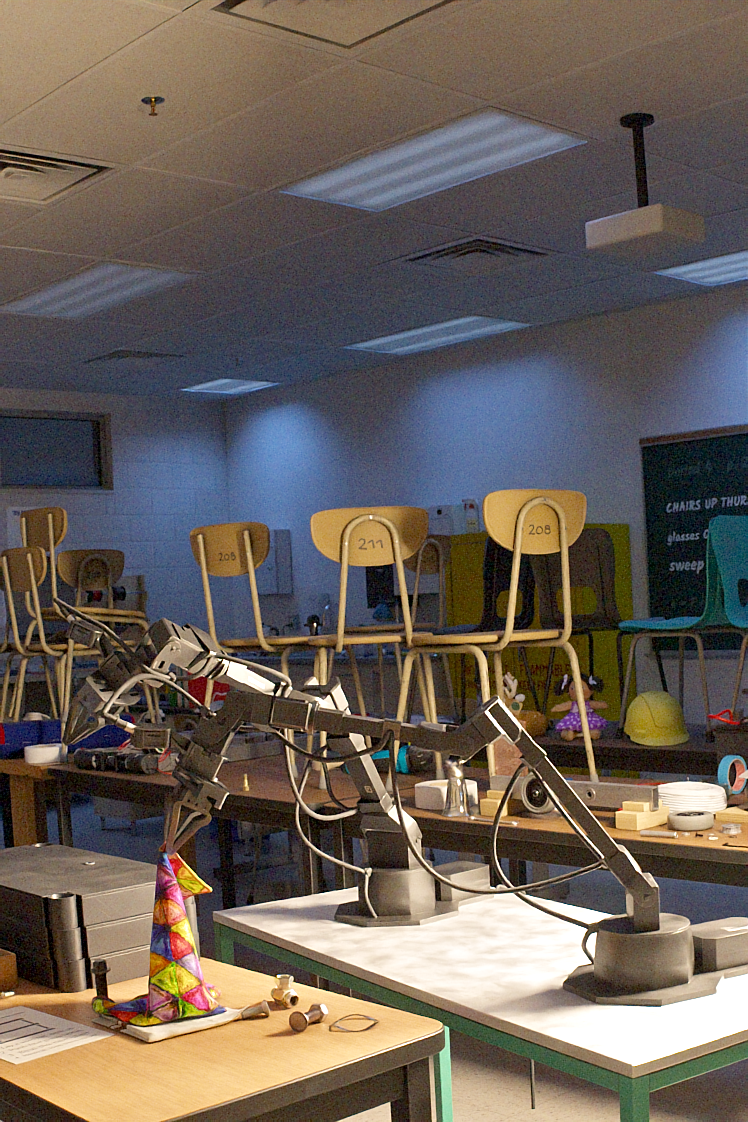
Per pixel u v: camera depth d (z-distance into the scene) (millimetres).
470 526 8515
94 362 8842
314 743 5021
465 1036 3924
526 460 8654
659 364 7883
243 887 6232
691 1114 3201
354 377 9770
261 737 4849
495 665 3983
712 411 7641
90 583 5504
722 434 7576
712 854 2739
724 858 2718
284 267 6627
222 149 4806
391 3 3649
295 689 2177
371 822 2289
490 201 5657
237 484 10813
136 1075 1524
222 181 5185
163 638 1912
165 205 5455
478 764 8438
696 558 7757
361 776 2243
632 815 2988
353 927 2216
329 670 5857
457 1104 3374
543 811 3188
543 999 1758
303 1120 1545
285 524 10405
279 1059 1569
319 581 10152
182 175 5062
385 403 9553
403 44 3937
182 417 10612
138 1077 1517
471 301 7628
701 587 7742
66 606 1953
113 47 3812
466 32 3866
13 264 6199
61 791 4789
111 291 6882
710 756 4346
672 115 4642
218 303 7335
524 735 1784
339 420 9907
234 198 5424
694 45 4002
